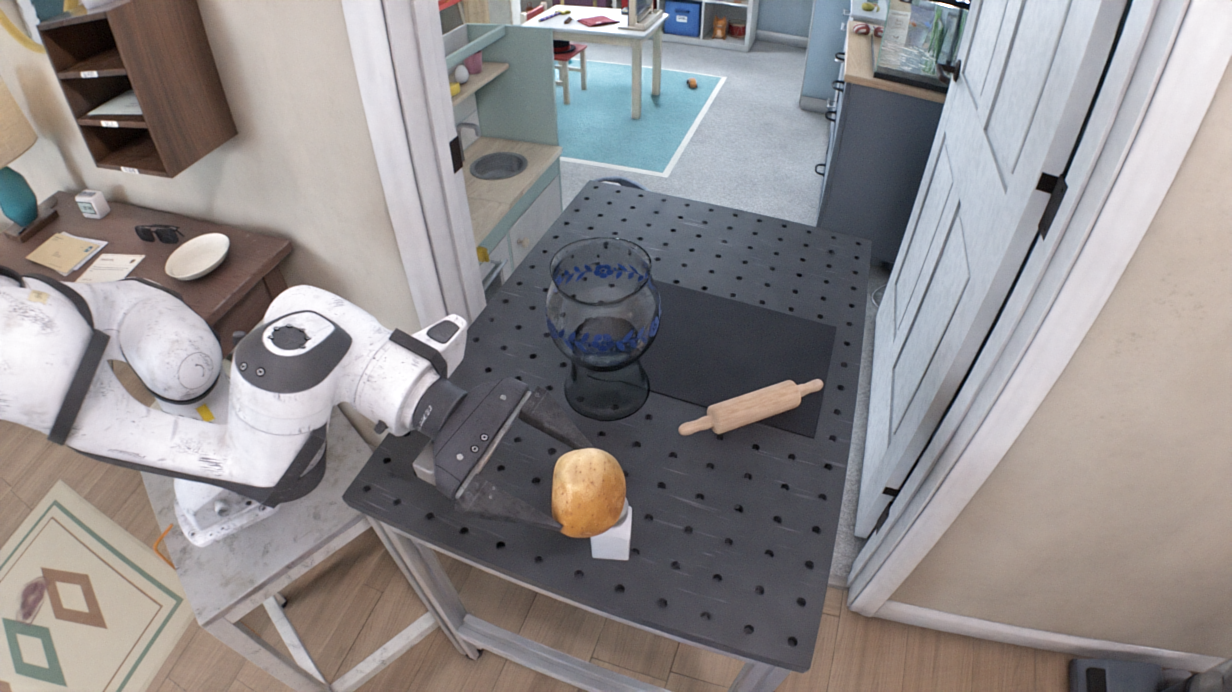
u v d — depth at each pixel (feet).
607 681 3.494
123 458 1.422
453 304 3.629
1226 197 1.655
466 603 4.528
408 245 3.260
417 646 4.244
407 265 3.369
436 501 2.551
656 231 4.025
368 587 4.576
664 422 2.883
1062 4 2.353
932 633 4.265
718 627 2.161
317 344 1.581
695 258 3.813
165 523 2.735
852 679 4.052
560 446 2.779
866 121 6.303
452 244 3.452
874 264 7.455
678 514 2.525
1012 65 3.126
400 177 2.963
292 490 1.681
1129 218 1.848
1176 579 3.060
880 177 6.684
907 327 4.998
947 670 4.030
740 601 2.236
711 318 3.395
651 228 4.050
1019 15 3.059
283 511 2.853
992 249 3.062
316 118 2.909
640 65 10.150
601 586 2.287
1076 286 2.125
